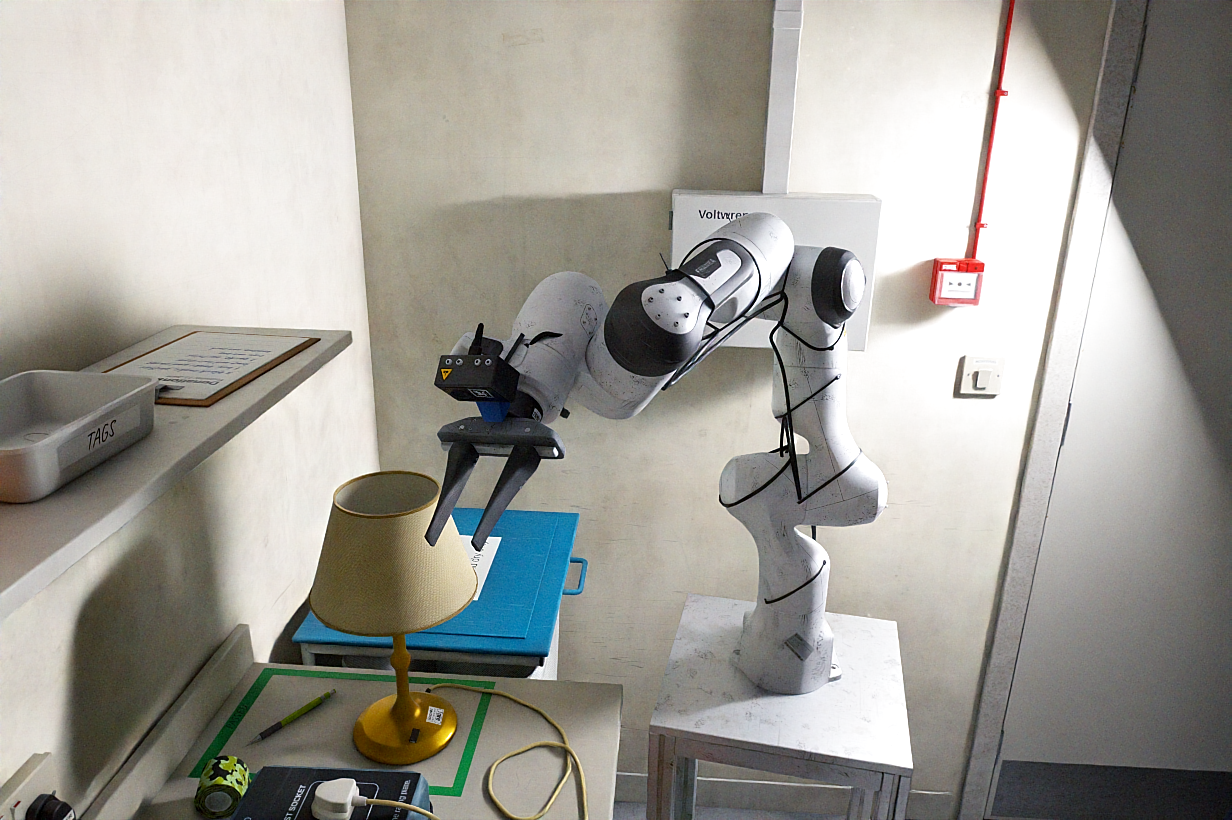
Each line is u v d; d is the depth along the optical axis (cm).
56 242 93.3
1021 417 189.6
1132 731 214.4
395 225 185.0
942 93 169.1
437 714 124.3
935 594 205.3
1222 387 184.5
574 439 198.5
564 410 95.1
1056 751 217.8
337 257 173.1
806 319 125.0
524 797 113.5
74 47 94.7
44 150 90.9
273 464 148.1
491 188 181.1
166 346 104.2
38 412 80.7
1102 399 187.2
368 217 184.9
